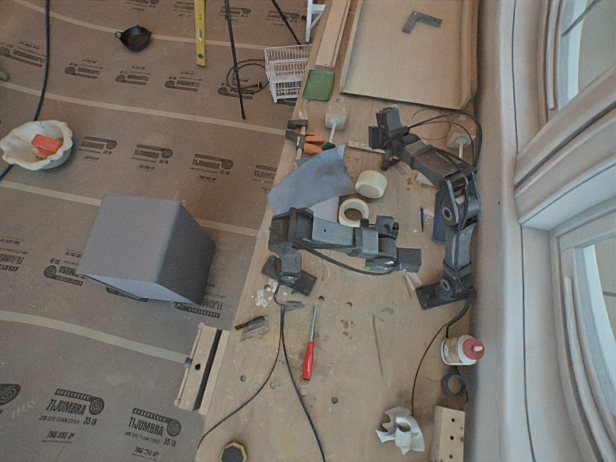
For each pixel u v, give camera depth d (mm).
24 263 2065
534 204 818
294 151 1302
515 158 956
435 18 1528
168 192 2235
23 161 2169
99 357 1838
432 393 964
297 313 1061
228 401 970
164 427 1698
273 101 2516
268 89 2563
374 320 1046
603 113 665
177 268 1576
